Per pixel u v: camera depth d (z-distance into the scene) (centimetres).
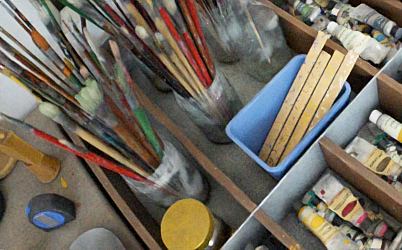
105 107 35.9
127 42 46.0
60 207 55.6
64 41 47.8
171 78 51.7
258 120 62.9
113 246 55.5
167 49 44.1
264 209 55.1
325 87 61.7
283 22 70.9
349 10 74.7
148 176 50.3
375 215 60.2
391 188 54.3
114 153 42.4
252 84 74.3
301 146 56.4
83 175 62.8
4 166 62.2
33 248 56.3
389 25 67.1
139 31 41.8
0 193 59.8
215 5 70.5
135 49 47.6
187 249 48.4
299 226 61.5
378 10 74.0
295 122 63.5
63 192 61.3
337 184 60.9
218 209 63.0
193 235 49.3
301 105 63.2
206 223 50.0
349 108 61.0
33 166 58.4
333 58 61.3
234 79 75.1
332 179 61.3
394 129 63.2
